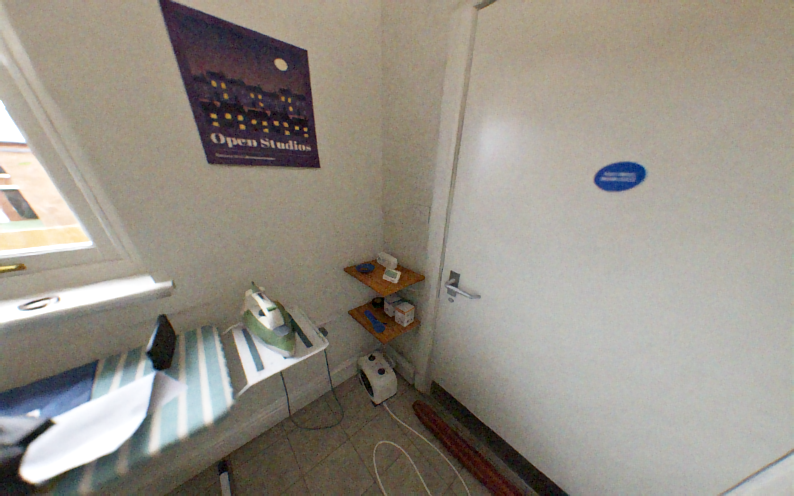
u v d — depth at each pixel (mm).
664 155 395
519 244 625
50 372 547
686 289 421
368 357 1206
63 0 398
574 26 431
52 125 492
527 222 593
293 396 1074
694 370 443
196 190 602
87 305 521
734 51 322
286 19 597
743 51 318
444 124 671
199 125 560
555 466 744
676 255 418
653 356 483
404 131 814
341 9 668
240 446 971
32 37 392
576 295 557
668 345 460
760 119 323
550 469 762
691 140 370
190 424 423
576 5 422
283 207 760
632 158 424
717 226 375
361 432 1036
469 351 887
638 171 422
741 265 369
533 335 671
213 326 688
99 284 602
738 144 341
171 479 821
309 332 688
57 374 515
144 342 645
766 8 298
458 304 860
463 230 748
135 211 544
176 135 543
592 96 440
